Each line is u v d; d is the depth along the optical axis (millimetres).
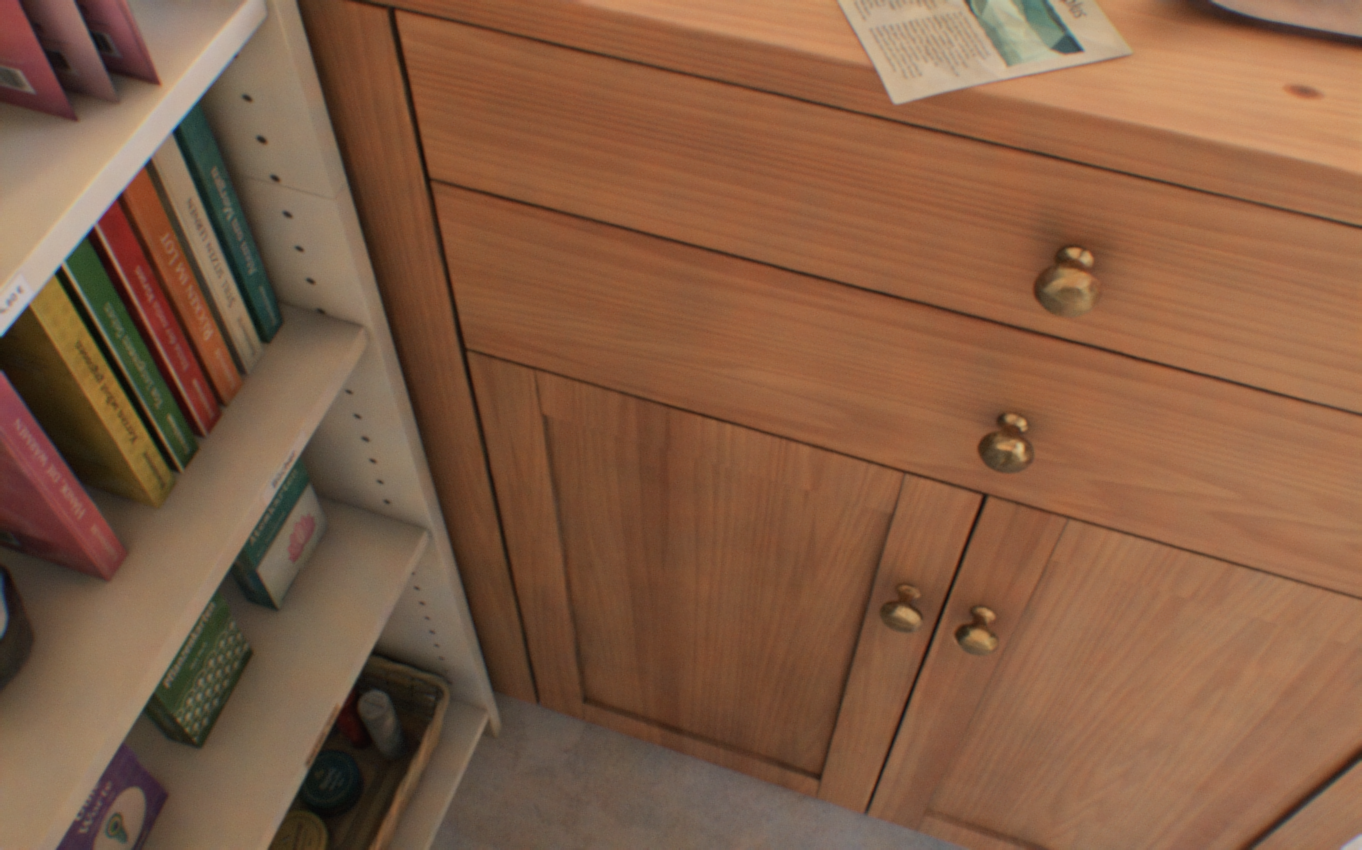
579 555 1166
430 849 1469
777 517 1000
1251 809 1121
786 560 1048
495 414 1003
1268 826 1135
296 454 860
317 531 1118
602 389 926
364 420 1019
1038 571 923
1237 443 749
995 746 1191
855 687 1173
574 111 715
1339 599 833
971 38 634
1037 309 717
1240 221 624
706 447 940
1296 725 987
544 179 768
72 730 735
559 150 744
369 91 758
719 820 1487
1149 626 946
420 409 1036
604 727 1474
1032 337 736
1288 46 632
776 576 1074
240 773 1010
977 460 844
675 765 1525
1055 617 980
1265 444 742
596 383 922
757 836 1477
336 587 1104
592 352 893
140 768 946
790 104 660
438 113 753
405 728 1453
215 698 1021
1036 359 749
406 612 1314
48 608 780
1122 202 639
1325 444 725
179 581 790
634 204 759
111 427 749
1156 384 733
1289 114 603
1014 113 616
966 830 1356
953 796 1316
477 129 753
